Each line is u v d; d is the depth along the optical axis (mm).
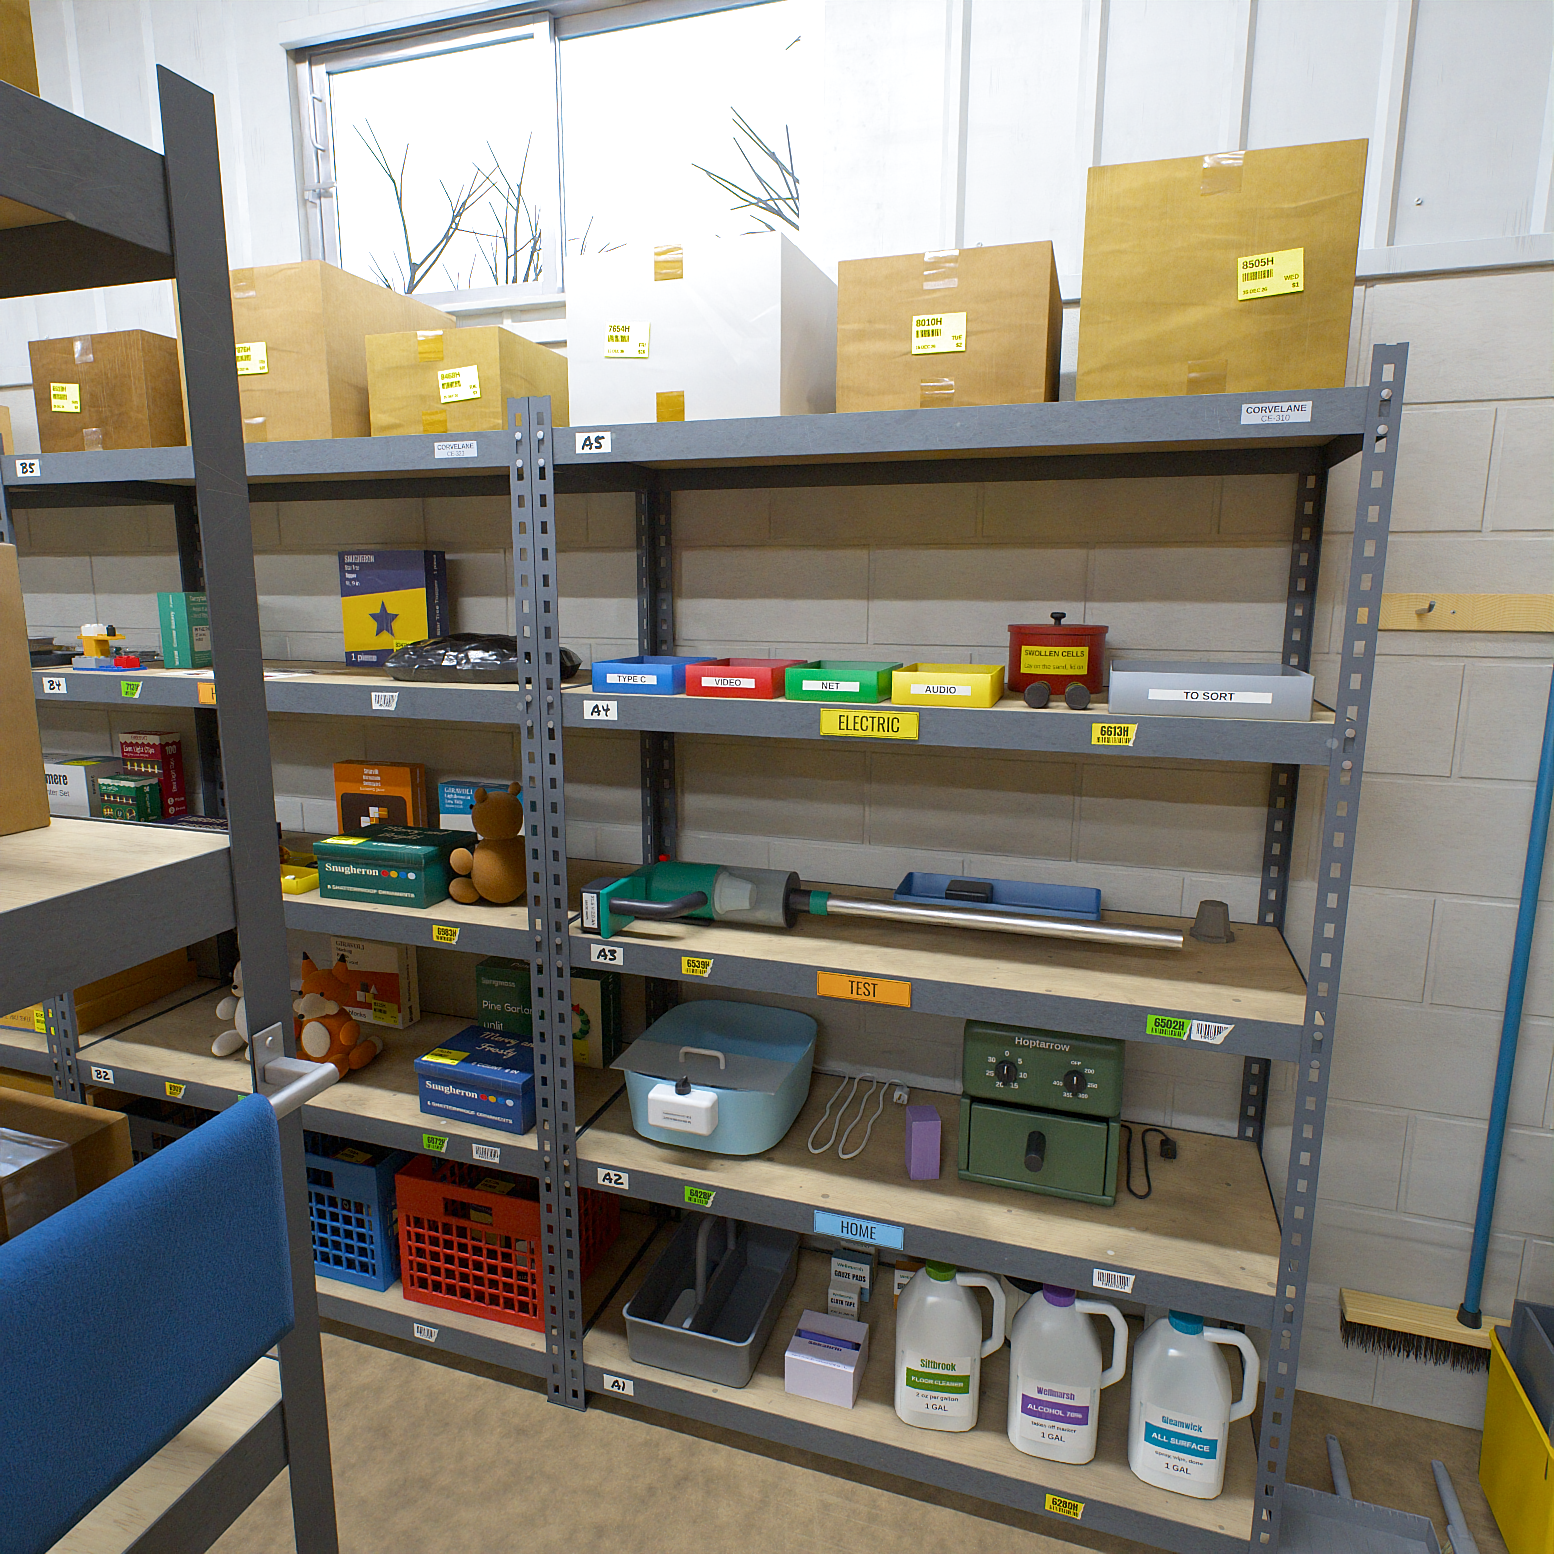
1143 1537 1586
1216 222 1285
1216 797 1817
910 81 1784
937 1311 1718
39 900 555
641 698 1614
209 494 631
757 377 1487
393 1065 2156
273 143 2201
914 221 1820
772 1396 1806
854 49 1804
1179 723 1369
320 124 2199
